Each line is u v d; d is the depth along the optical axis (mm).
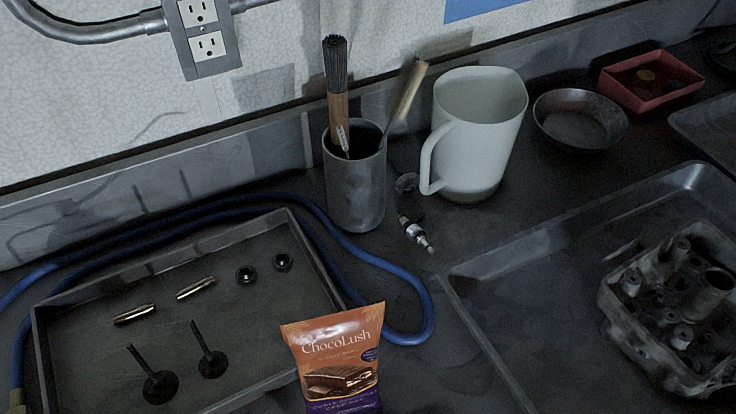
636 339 523
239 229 653
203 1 512
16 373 546
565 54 833
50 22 493
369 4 653
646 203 699
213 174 683
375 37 692
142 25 530
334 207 654
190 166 657
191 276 634
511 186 732
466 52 784
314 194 723
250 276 624
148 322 595
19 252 632
